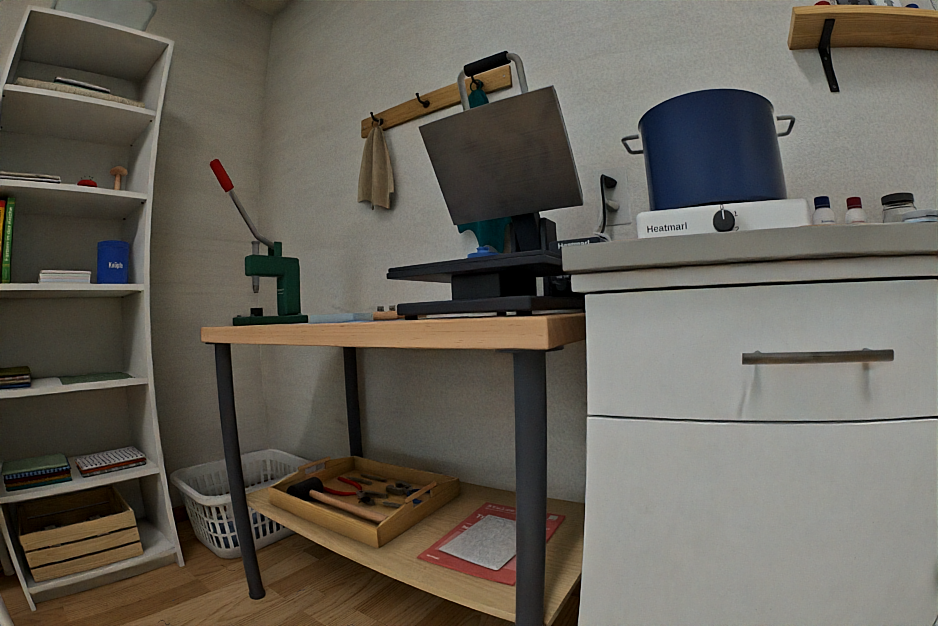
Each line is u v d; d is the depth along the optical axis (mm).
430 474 1165
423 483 1179
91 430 1184
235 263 1776
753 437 403
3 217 768
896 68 559
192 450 1558
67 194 936
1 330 922
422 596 1101
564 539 841
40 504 952
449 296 1278
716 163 530
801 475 369
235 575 1143
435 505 1023
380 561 785
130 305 1232
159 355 1469
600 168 1014
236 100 1740
